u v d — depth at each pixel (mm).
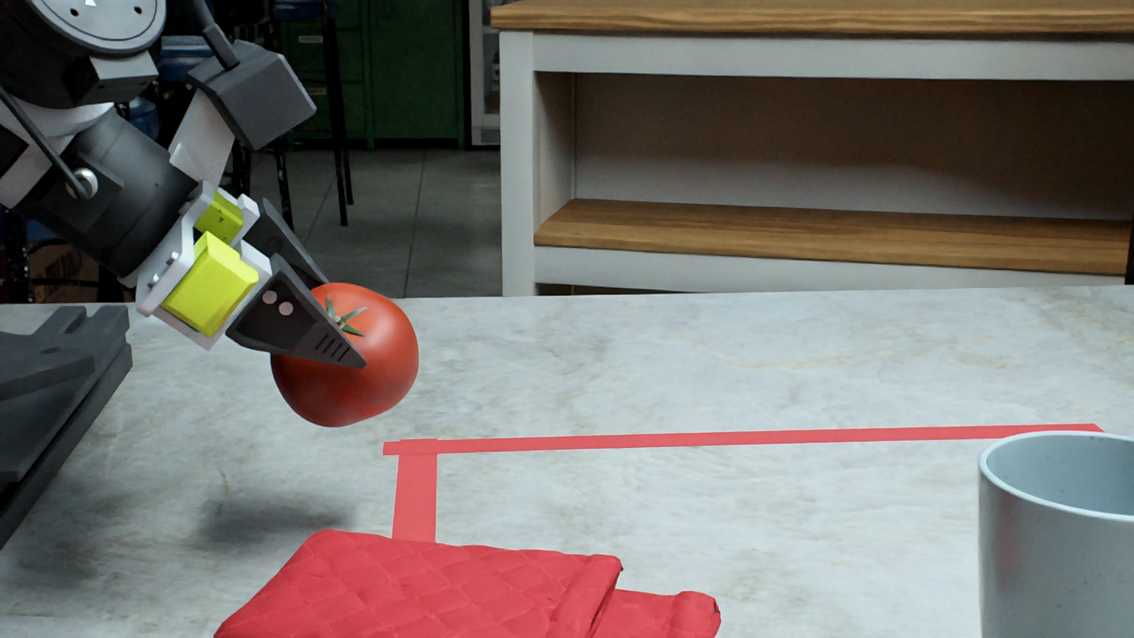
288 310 592
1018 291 1099
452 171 6030
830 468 755
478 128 6477
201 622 595
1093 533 463
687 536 673
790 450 780
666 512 700
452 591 561
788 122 2342
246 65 582
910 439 796
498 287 4205
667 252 2152
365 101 6429
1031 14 1939
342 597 555
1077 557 468
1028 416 834
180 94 4766
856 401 857
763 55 2045
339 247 4689
